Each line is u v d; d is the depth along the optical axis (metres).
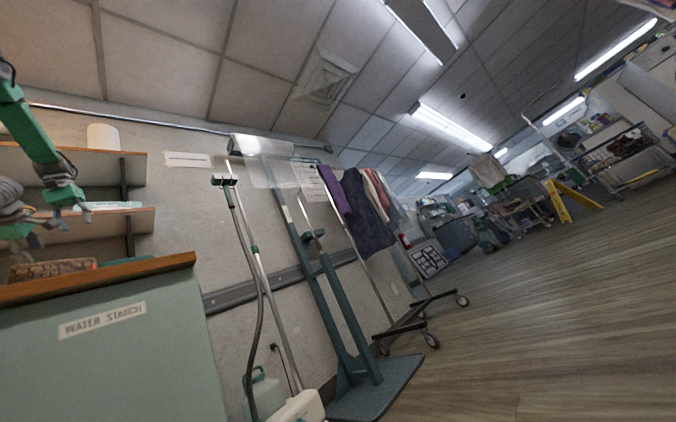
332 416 1.116
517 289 1.564
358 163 3.907
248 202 1.720
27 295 0.490
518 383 0.748
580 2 2.817
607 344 0.722
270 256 1.577
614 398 0.552
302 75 1.991
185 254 0.710
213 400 0.590
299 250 1.631
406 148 4.249
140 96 1.577
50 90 1.341
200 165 1.650
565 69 4.353
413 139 4.053
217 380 0.615
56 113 1.291
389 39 2.066
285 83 1.985
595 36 3.746
